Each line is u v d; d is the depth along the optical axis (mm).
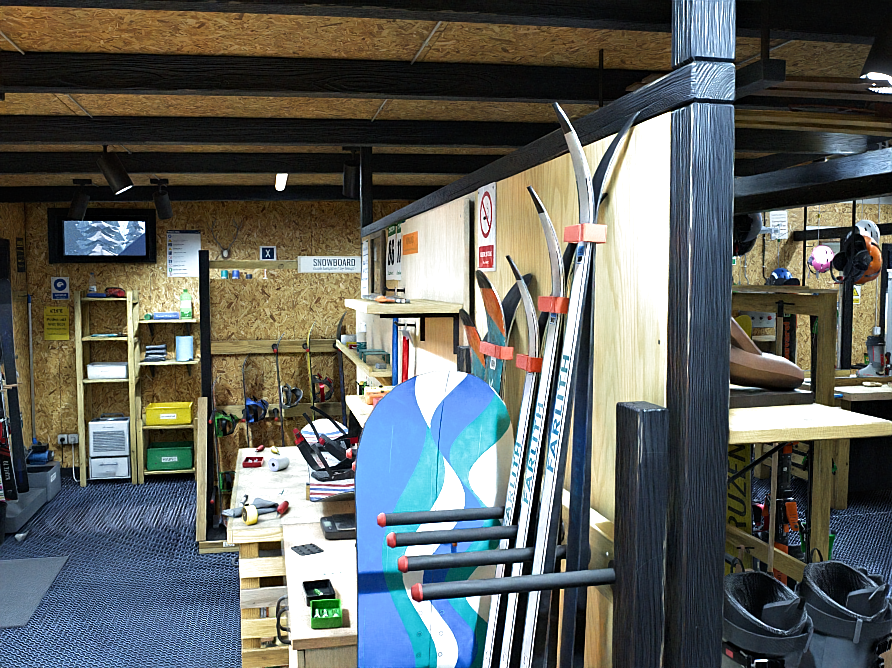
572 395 1124
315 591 2291
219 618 4316
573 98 3069
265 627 3021
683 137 1022
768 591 1398
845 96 2309
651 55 2912
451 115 3963
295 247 7691
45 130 3703
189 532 5787
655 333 1106
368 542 1498
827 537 3584
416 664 1523
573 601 1155
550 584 1091
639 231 1148
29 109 3565
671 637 1071
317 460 3754
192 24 2441
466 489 1535
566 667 1170
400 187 7021
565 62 2993
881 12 2265
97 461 7108
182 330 7524
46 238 7224
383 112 3854
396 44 2715
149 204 7390
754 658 1303
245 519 3025
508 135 4164
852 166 4652
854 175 4637
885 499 6592
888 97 2319
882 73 2106
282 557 3018
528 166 1625
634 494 1050
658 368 1099
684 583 1041
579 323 1119
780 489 4004
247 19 2410
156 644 4010
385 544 1505
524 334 1668
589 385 1128
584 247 1128
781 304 3713
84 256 7370
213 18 2391
